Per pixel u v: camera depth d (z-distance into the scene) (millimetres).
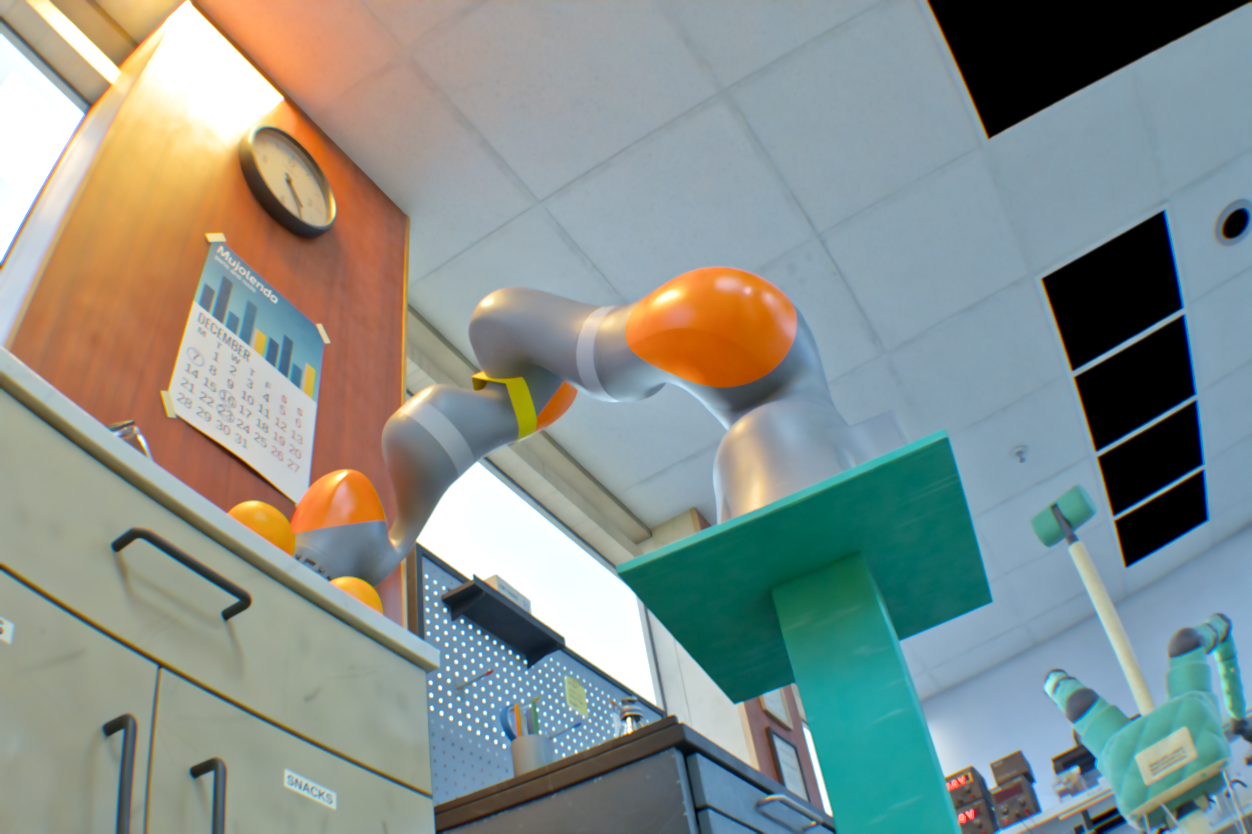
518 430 1499
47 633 604
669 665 3437
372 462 1951
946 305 3216
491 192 2684
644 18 2371
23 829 500
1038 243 3067
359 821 800
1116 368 3559
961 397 3557
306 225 2080
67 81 1959
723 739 3154
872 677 874
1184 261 3204
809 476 980
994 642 5012
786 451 1024
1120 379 3610
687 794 1259
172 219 1698
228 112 2054
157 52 1870
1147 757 2187
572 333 1387
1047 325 3345
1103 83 2616
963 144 2757
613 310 1370
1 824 486
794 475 989
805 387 1192
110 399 1357
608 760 1337
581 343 1371
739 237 2911
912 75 2572
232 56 2182
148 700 663
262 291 1870
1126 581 4829
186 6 2066
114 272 1485
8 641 567
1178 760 2125
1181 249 3159
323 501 1338
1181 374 3650
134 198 1614
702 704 3275
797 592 965
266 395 1729
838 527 927
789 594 967
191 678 716
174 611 734
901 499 911
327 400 1910
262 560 853
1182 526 4525
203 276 1712
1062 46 2520
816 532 927
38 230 1507
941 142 2745
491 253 2831
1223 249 3182
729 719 3185
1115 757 2260
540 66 2431
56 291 1336
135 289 1519
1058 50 2529
